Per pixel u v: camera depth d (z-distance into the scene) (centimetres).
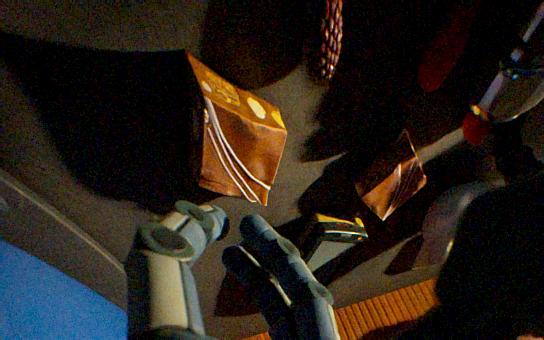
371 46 20.4
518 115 23.2
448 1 21.1
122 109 18.8
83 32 17.1
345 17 19.0
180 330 8.0
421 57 21.2
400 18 20.3
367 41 20.1
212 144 18.9
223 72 18.5
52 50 17.4
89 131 19.4
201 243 11.6
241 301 41.0
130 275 8.9
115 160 20.6
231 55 18.2
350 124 23.3
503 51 22.1
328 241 31.0
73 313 24.1
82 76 17.9
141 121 19.3
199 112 18.0
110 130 19.4
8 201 21.0
